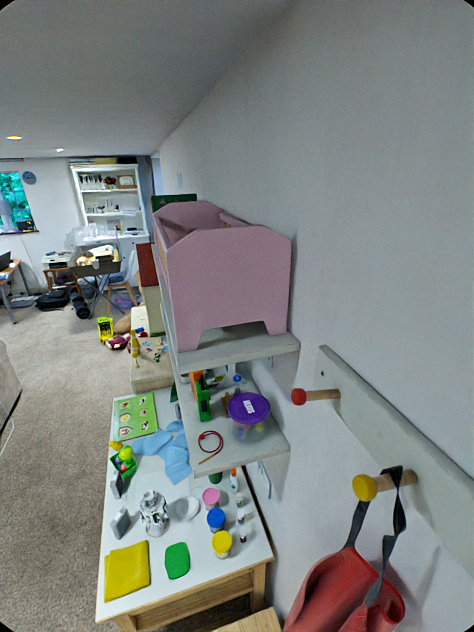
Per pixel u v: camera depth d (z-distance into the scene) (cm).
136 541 100.6
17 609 134.7
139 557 94.6
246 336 60.1
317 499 61.5
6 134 174.5
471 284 24.7
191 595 104.8
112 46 56.8
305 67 42.1
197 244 47.3
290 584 90.4
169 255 46.7
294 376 63.4
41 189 448.6
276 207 58.9
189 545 99.3
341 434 48.5
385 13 28.1
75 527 170.5
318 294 48.9
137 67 69.1
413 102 27.1
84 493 189.1
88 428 238.2
